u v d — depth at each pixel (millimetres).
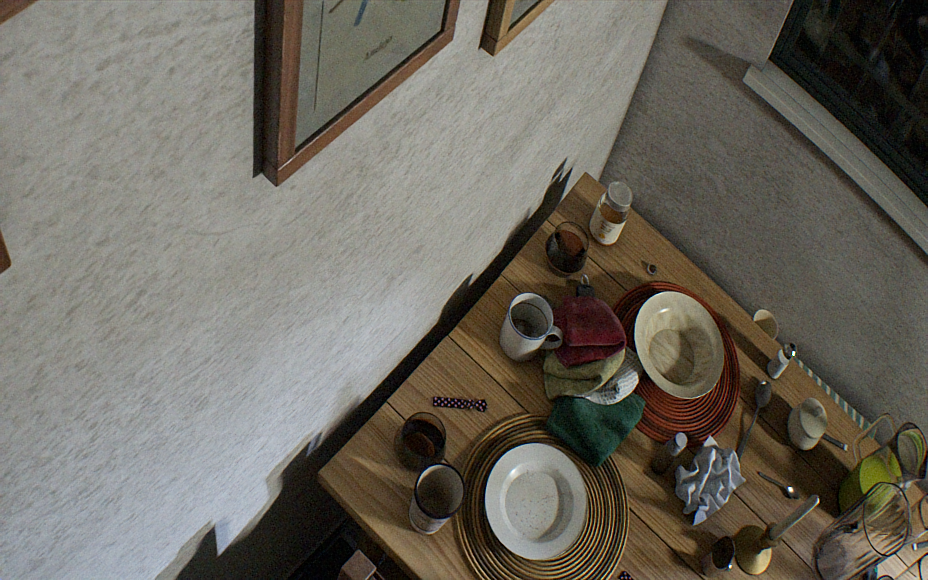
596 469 1278
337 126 713
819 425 1215
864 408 1580
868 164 1376
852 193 1431
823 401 1321
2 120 451
